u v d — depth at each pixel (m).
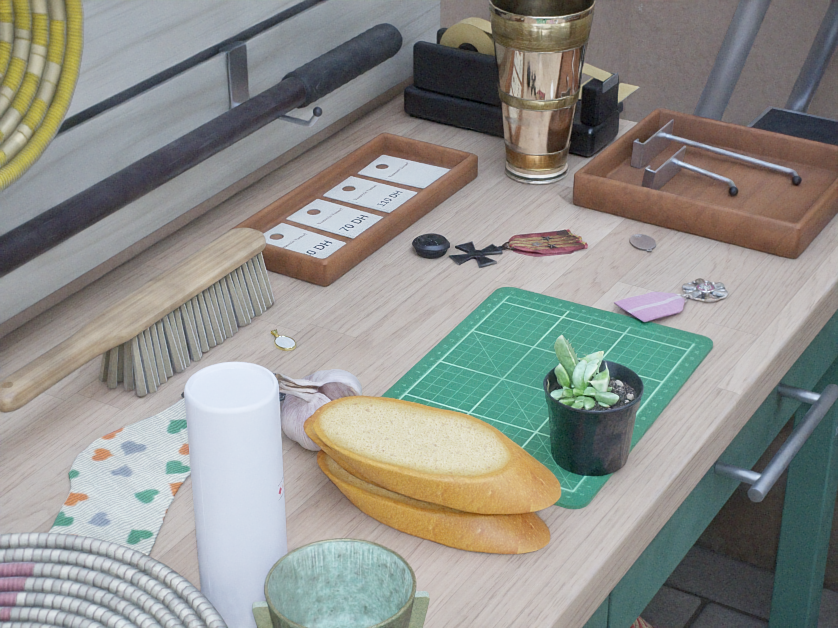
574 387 1.087
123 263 1.346
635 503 1.062
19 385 1.075
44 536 0.951
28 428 1.138
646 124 1.520
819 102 2.036
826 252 1.359
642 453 1.110
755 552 2.379
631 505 1.060
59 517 1.045
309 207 1.415
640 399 1.069
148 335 1.168
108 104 1.277
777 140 1.491
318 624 0.931
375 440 1.017
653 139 1.487
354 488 1.042
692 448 1.116
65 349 1.114
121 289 1.308
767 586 2.339
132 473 1.086
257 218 1.370
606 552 1.019
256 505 0.908
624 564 1.047
